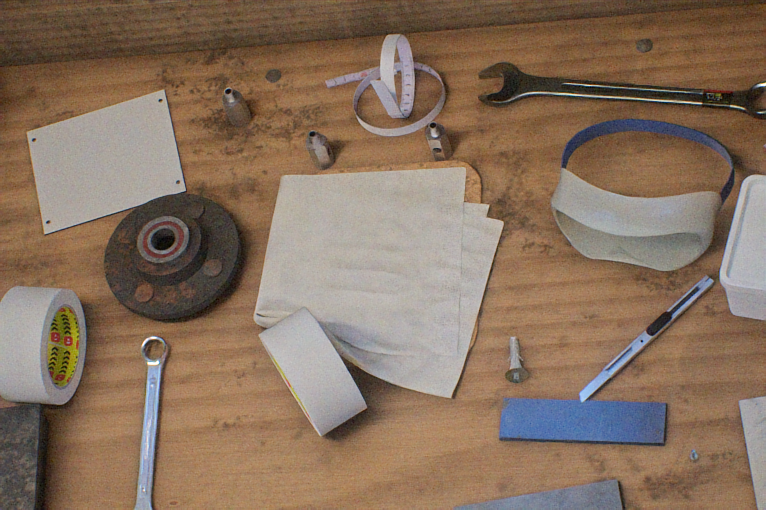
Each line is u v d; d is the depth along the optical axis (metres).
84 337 2.205
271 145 2.290
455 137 2.250
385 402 2.121
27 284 2.267
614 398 2.075
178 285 2.192
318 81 2.317
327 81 2.301
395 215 2.210
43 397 2.131
